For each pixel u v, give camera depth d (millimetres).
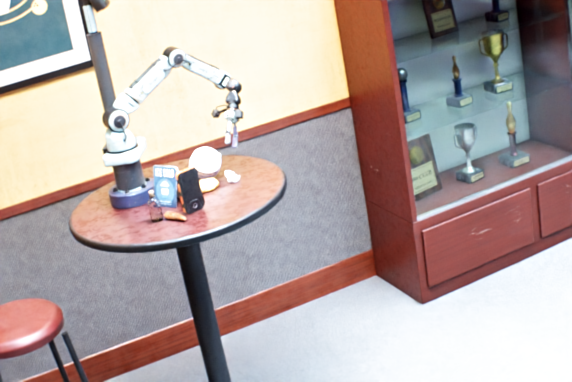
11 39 3688
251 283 4475
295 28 4233
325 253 4613
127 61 3935
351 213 4619
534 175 4509
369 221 4646
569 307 4127
